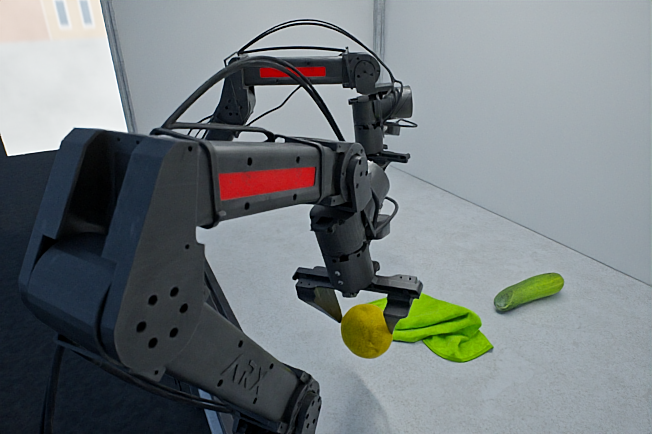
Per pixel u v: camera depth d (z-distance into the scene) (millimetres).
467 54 1150
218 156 245
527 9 958
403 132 1489
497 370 652
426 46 1287
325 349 706
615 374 635
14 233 3208
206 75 1263
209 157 237
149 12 1130
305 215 1204
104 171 244
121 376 288
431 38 1260
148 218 188
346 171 398
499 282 874
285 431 392
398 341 719
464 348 696
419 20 1288
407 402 602
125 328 188
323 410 593
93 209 250
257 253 1009
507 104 1069
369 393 619
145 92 1201
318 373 657
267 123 1414
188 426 1612
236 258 990
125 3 1095
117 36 1091
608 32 813
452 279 889
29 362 1934
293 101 1428
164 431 1592
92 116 5581
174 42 1187
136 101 1199
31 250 220
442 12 1196
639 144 808
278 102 1404
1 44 4851
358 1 1401
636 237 852
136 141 215
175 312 215
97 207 252
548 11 914
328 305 562
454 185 1314
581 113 900
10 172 4653
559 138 961
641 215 834
